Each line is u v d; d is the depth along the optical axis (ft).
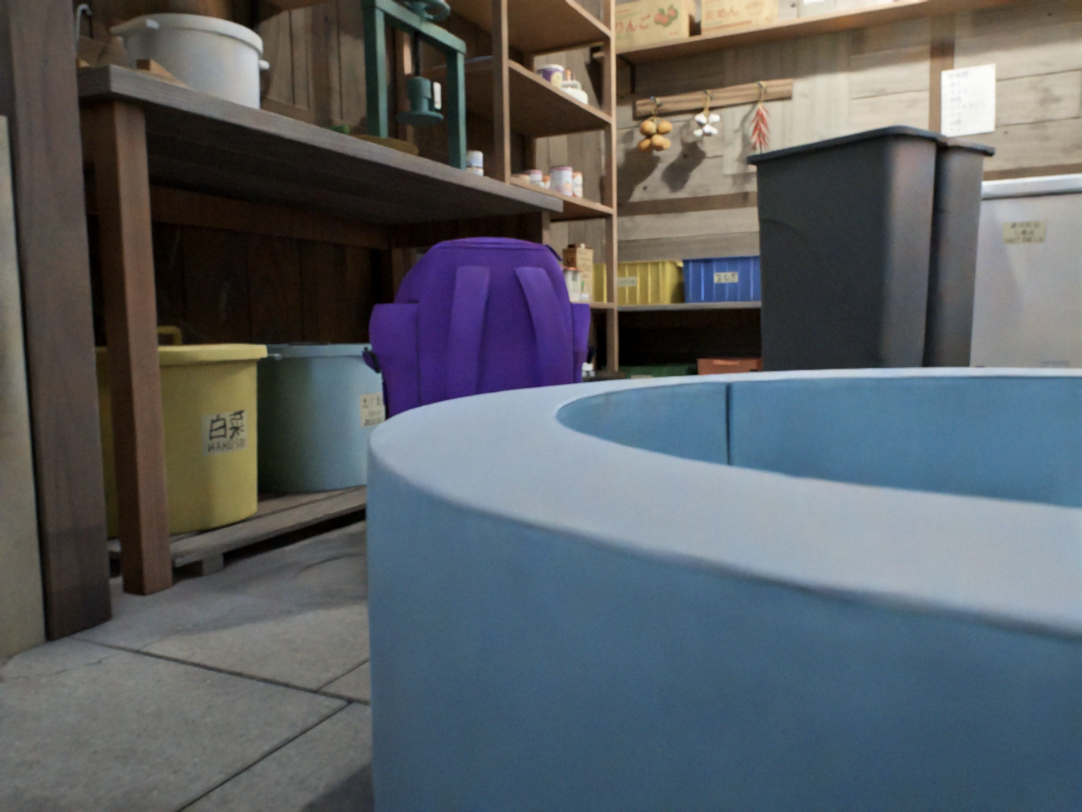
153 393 3.942
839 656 0.667
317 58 7.606
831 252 7.784
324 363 5.647
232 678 2.984
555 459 1.306
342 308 8.009
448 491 1.112
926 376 3.408
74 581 3.446
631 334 13.623
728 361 11.665
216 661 3.142
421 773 1.207
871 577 0.676
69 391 3.406
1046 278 9.329
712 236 12.899
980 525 0.814
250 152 4.889
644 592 0.803
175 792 2.248
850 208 7.600
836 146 7.651
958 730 0.612
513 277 4.840
